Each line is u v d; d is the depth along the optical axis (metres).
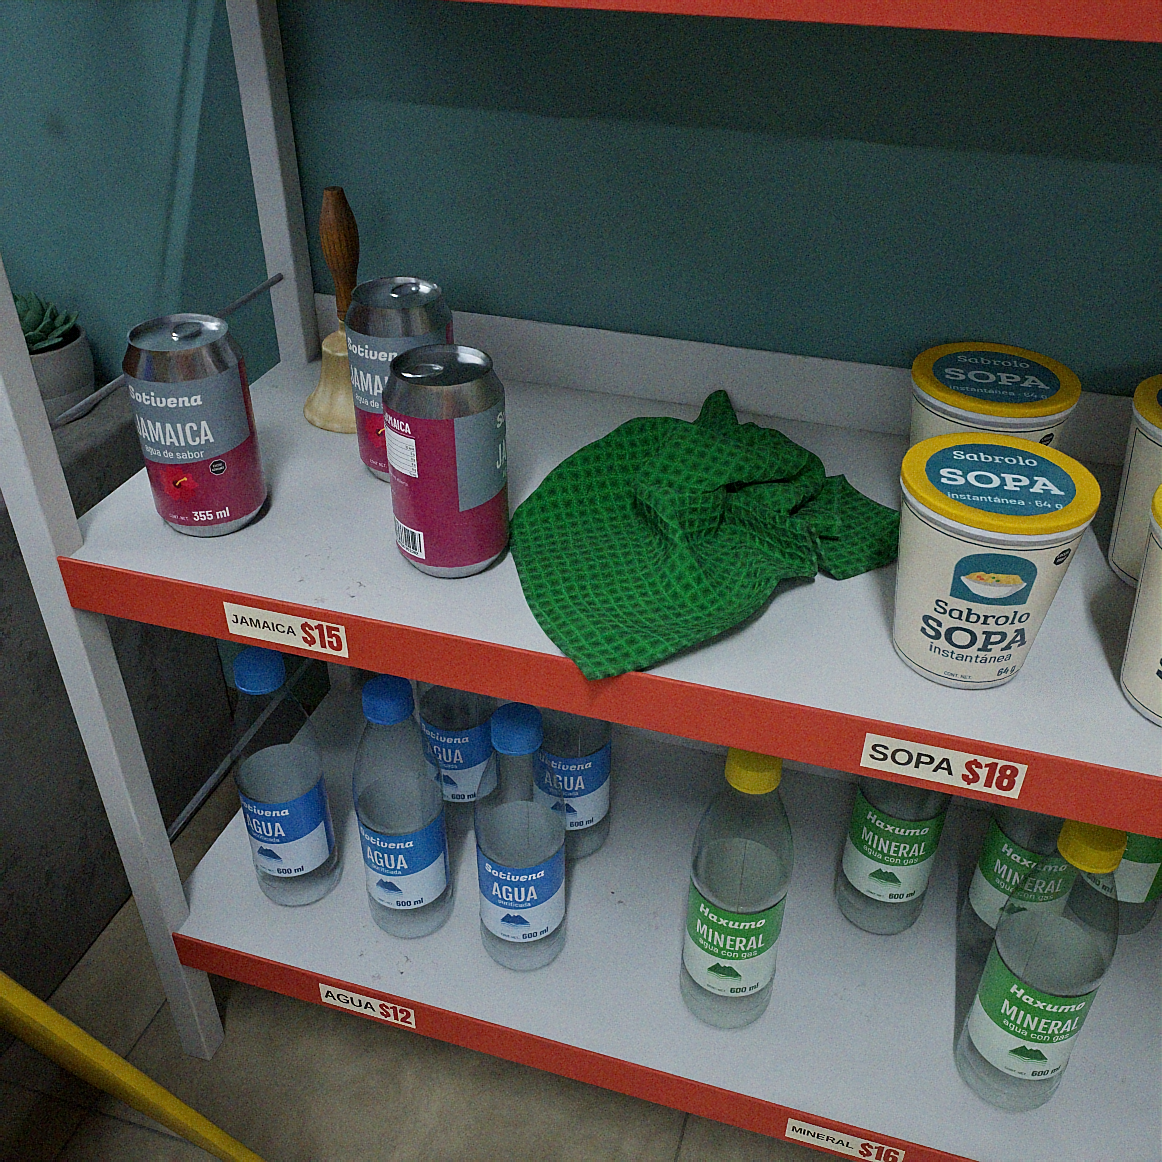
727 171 0.753
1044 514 0.516
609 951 0.850
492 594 0.643
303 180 0.847
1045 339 0.751
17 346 0.602
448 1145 0.890
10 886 0.917
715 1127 0.905
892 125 0.708
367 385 0.700
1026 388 0.626
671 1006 0.812
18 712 0.890
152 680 1.055
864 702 0.570
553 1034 0.793
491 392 0.603
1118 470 0.770
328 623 0.621
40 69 0.862
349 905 0.883
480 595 0.642
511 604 0.636
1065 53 0.660
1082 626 0.624
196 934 0.859
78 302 0.972
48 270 0.963
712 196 0.765
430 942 0.855
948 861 0.926
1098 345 0.744
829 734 0.561
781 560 0.663
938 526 0.527
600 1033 0.794
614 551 0.672
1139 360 0.741
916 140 0.709
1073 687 0.581
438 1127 0.902
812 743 0.567
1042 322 0.746
